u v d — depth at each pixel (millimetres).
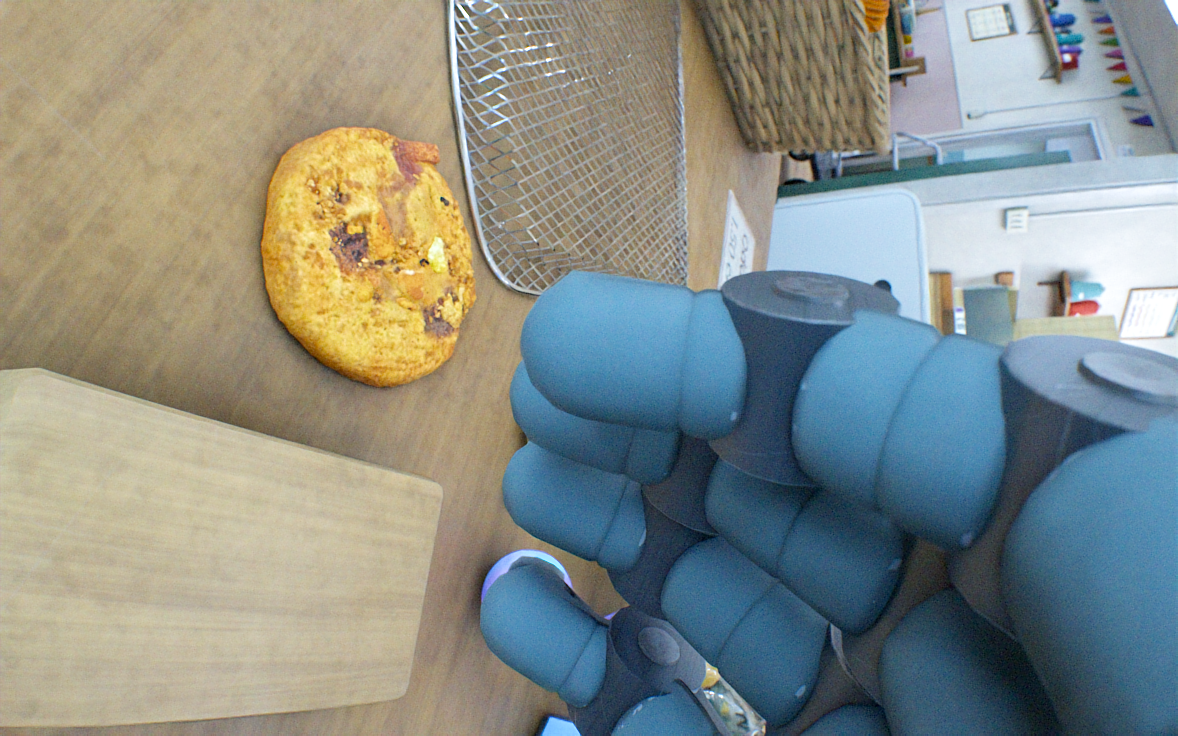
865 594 62
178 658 125
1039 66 4813
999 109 4746
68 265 138
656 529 93
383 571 176
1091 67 4580
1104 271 2978
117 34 146
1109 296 3102
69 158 138
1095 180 2609
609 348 56
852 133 579
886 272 1275
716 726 91
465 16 263
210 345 168
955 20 5522
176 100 160
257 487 144
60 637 106
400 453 226
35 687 101
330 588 160
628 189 376
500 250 281
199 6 165
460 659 249
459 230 239
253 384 179
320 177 186
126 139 149
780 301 53
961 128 4825
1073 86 4563
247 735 170
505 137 271
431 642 236
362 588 169
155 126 155
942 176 3246
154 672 121
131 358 150
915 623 54
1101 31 4698
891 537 62
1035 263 3068
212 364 168
